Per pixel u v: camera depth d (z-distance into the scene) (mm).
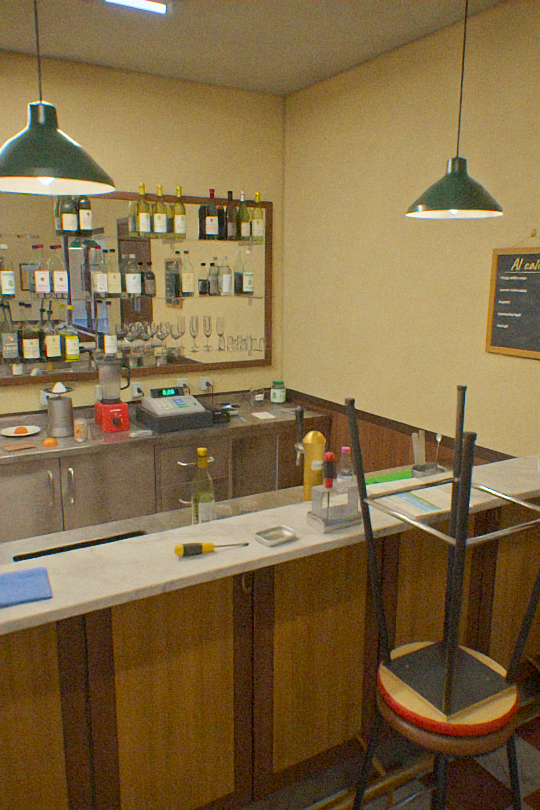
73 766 1703
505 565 2486
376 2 2688
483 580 2443
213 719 1903
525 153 2661
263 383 4460
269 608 1943
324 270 3962
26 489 3174
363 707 2232
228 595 1850
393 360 3495
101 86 3576
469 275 2980
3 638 1540
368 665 2207
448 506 1948
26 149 1310
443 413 3211
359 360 3751
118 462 3393
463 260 3002
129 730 1764
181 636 1794
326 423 4049
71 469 3252
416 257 3266
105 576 1502
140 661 1742
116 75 3605
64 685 1649
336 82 3680
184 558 1599
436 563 2281
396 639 2246
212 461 3624
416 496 2032
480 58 2807
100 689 1703
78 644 1648
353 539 1753
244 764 2004
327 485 1779
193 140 3897
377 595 1628
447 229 3068
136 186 3773
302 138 4025
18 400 3653
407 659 1690
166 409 3603
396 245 3384
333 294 3907
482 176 2861
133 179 3757
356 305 3725
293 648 2012
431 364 3249
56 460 3224
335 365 3961
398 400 3492
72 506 3309
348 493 1857
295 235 4202
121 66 3563
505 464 2397
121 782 1781
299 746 2102
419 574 2246
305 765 2140
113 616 1677
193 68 3589
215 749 1927
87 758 1720
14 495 3150
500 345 2851
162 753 1833
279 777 2089
